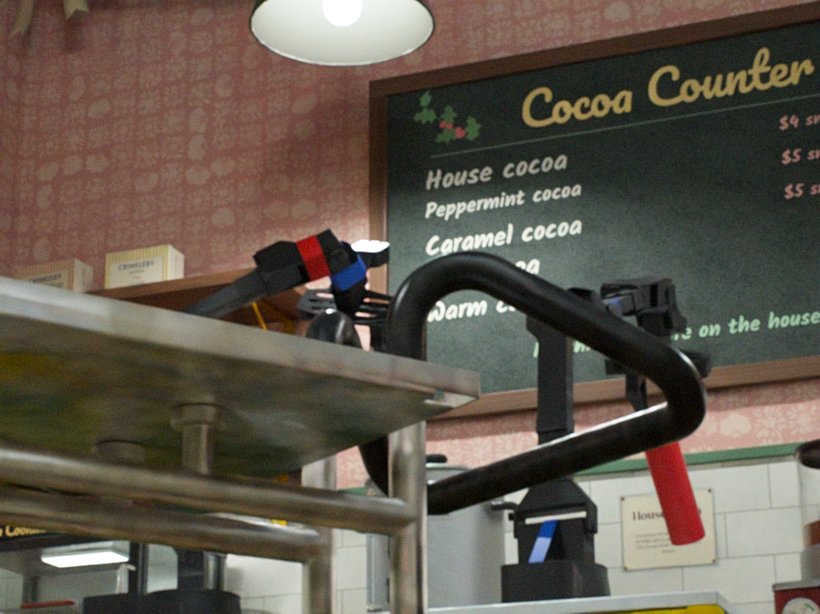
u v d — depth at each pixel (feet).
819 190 11.078
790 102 11.298
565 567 7.383
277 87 12.685
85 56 13.331
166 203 12.739
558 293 4.669
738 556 10.641
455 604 10.229
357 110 12.412
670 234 11.331
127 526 4.536
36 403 4.269
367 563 10.578
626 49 11.741
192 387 4.163
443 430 11.551
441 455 10.782
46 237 13.010
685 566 10.732
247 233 12.445
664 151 11.498
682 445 10.990
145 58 13.141
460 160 11.978
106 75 13.219
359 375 4.145
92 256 12.830
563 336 8.320
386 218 12.014
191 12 13.112
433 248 11.869
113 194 12.913
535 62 11.942
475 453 11.434
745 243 11.148
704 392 4.638
